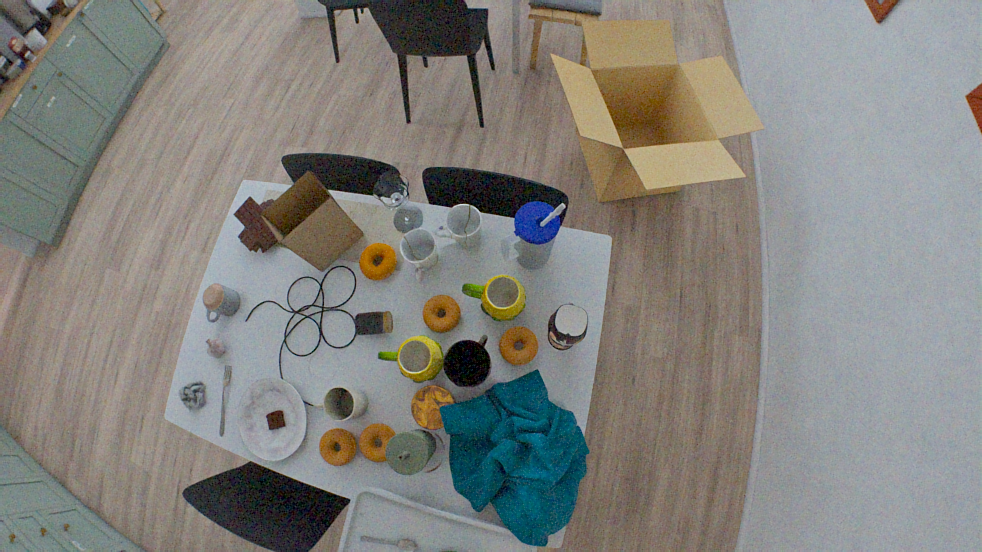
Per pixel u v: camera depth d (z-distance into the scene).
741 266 1.731
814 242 1.337
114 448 1.516
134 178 2.061
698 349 1.621
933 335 0.706
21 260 1.929
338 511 0.961
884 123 0.948
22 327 1.751
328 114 2.094
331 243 0.933
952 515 0.496
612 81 1.638
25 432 1.515
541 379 0.887
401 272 0.984
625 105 1.820
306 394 0.894
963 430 0.545
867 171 1.042
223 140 2.091
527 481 0.734
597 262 0.975
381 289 0.971
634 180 1.672
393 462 0.708
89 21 1.671
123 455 1.506
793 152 1.537
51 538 0.965
